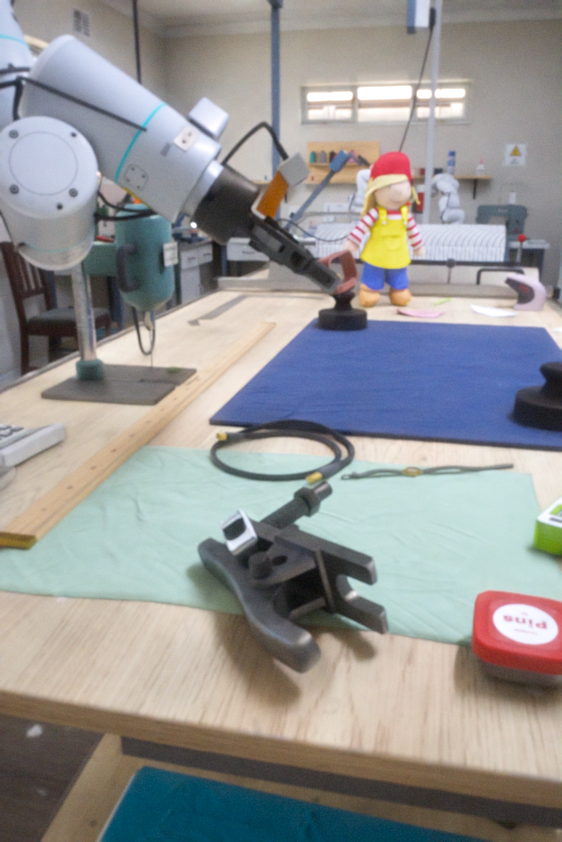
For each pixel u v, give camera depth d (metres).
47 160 0.613
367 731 0.356
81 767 1.381
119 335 1.361
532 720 0.362
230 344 1.279
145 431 0.789
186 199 0.676
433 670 0.402
